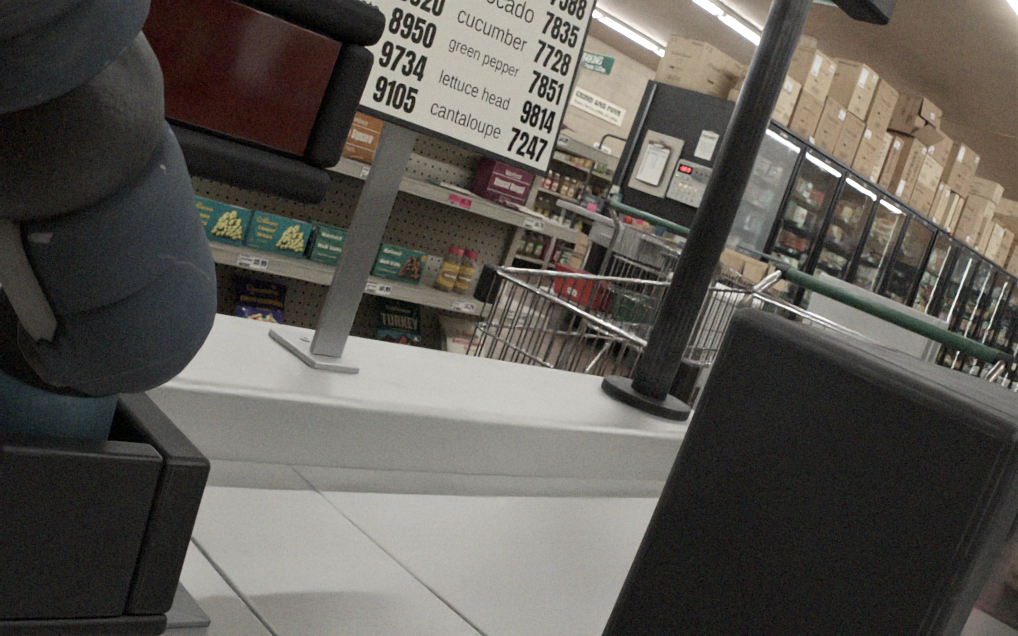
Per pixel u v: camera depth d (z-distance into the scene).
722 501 0.315
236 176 0.234
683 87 7.634
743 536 0.308
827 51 9.658
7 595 0.247
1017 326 12.925
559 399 0.659
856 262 8.969
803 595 0.291
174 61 0.216
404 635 0.348
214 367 0.452
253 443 0.454
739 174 0.717
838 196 8.349
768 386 0.310
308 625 0.330
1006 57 7.265
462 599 0.395
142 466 0.263
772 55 0.705
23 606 0.251
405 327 2.578
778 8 0.704
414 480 0.514
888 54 8.759
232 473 0.433
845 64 8.161
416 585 0.393
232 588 0.337
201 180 2.131
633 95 15.591
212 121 0.227
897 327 4.043
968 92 8.867
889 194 9.000
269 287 2.308
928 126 8.944
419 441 0.525
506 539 0.479
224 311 2.283
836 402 0.294
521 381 0.671
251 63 0.229
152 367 0.083
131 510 0.265
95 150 0.066
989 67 7.744
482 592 0.409
